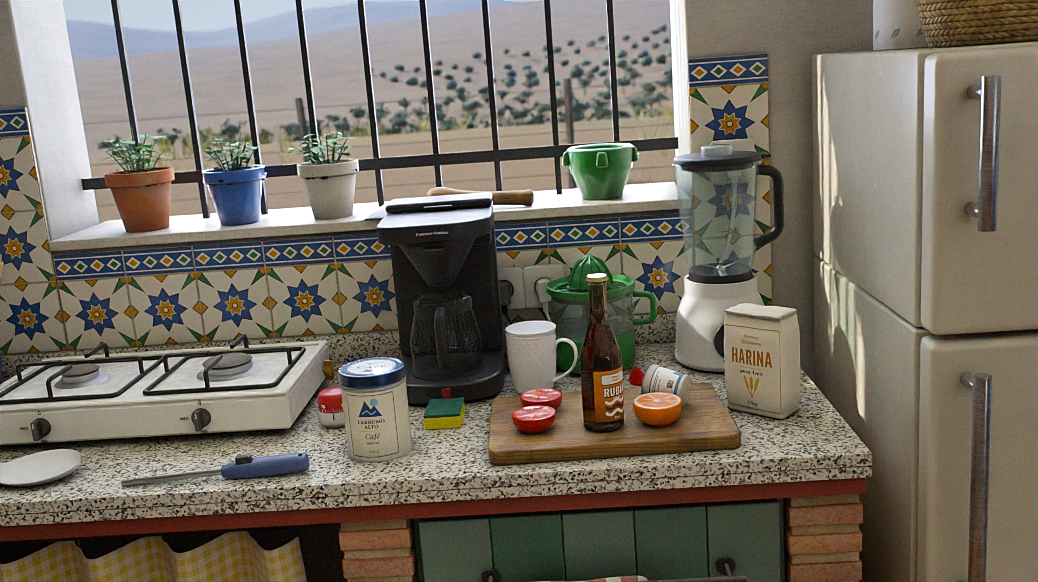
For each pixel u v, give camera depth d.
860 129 1.544
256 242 1.939
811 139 1.878
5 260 1.959
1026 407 1.316
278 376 1.648
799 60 1.847
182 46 2.035
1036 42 1.280
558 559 1.424
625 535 1.414
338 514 1.409
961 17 1.370
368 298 1.957
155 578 1.543
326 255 1.941
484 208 1.752
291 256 1.943
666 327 1.943
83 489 1.433
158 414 1.583
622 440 1.409
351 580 1.445
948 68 1.224
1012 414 1.319
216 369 1.682
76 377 1.701
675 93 2.038
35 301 1.976
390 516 1.408
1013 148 1.243
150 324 1.980
